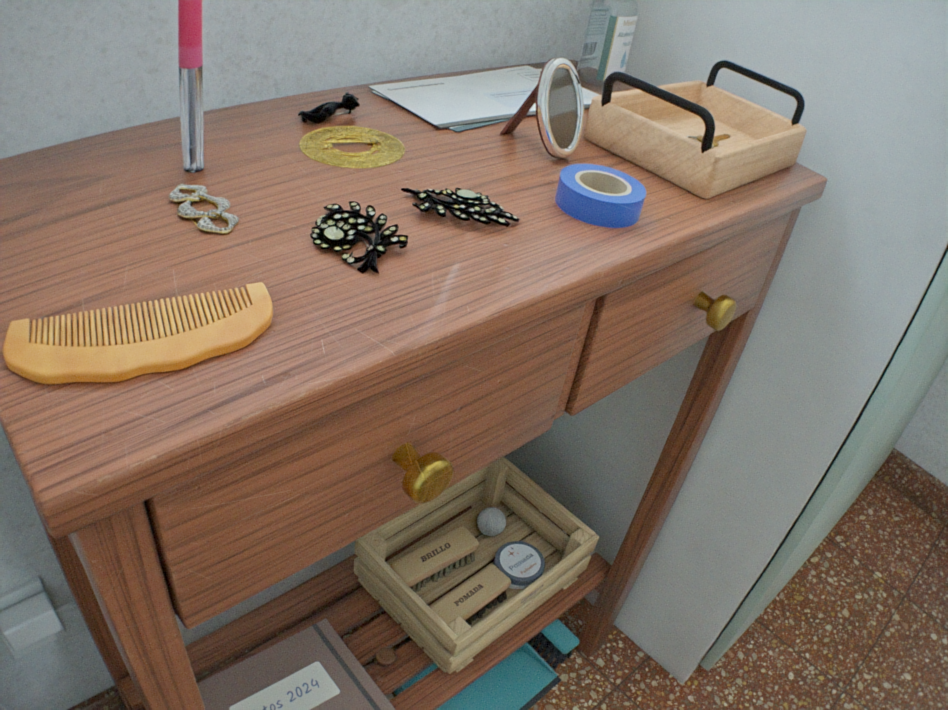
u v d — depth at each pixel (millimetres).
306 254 418
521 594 922
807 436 832
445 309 395
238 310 357
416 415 413
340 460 387
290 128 561
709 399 822
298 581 1092
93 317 338
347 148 544
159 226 421
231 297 368
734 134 699
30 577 713
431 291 406
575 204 499
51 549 717
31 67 465
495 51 784
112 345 322
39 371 300
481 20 745
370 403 378
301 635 891
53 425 286
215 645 886
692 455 889
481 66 783
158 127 536
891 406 826
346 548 1136
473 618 967
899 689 1158
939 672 1190
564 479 1196
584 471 1153
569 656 1160
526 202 512
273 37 596
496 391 460
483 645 925
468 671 919
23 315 338
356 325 372
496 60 793
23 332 319
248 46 585
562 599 1029
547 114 551
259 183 480
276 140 540
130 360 316
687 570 1054
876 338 728
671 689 1136
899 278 687
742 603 1021
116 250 395
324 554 426
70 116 509
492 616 890
